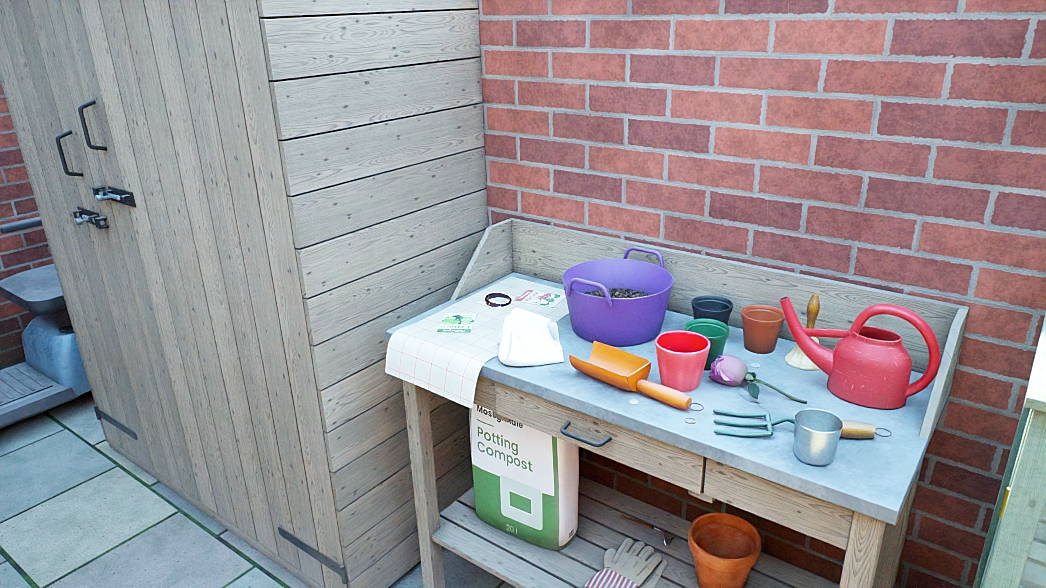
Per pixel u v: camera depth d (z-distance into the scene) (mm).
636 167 1782
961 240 1402
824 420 1247
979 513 1549
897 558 1631
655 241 1818
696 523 1782
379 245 1806
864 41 1393
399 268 1880
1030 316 1373
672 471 1378
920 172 1407
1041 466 962
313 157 1592
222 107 1617
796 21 1454
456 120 1933
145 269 2136
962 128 1341
